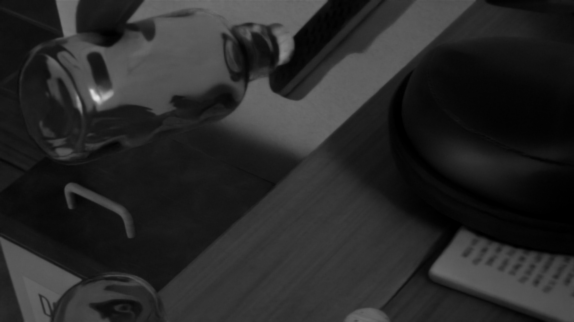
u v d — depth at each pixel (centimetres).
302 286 63.7
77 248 159.4
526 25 76.9
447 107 63.6
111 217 162.8
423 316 61.7
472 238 63.9
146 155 170.5
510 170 61.9
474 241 63.8
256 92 170.8
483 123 62.6
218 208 162.1
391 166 69.3
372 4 48.8
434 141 63.8
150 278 154.7
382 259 64.5
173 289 64.4
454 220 66.0
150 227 160.8
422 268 63.9
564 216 61.8
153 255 157.4
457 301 62.2
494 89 63.2
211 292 64.0
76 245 159.8
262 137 175.1
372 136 71.1
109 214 163.2
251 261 65.3
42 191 167.4
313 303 62.9
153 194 165.1
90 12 48.4
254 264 65.1
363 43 50.4
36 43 241.3
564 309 60.4
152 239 159.3
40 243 162.1
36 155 218.2
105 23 48.3
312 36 51.2
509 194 62.3
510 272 62.2
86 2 48.9
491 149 62.3
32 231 162.6
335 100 162.5
